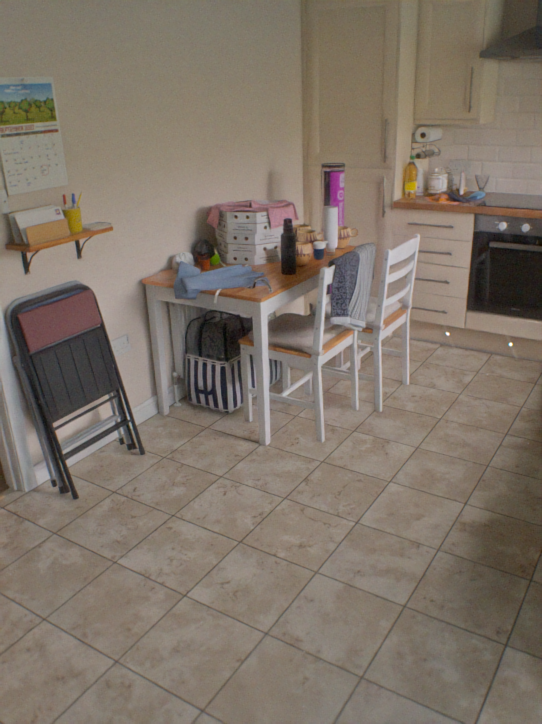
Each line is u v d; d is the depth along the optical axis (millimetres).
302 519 2567
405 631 2018
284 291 2989
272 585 2230
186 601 2172
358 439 3131
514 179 4123
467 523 2505
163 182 3181
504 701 1769
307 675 1878
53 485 2787
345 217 4231
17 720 1762
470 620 2049
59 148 2612
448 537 2432
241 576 2277
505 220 3689
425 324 4245
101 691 1846
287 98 3964
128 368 3224
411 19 3719
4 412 2656
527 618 2045
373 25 3701
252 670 1901
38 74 2471
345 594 2178
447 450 3009
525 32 3558
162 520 2590
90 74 2679
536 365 3864
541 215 3552
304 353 2986
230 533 2501
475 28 3644
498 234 3735
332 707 1775
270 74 3765
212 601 2169
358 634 2015
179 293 2963
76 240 2784
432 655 1927
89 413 3055
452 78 3814
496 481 2761
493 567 2271
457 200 3878
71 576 2301
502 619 2046
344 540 2439
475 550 2358
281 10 3734
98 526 2565
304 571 2290
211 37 3269
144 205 3101
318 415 3067
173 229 3310
